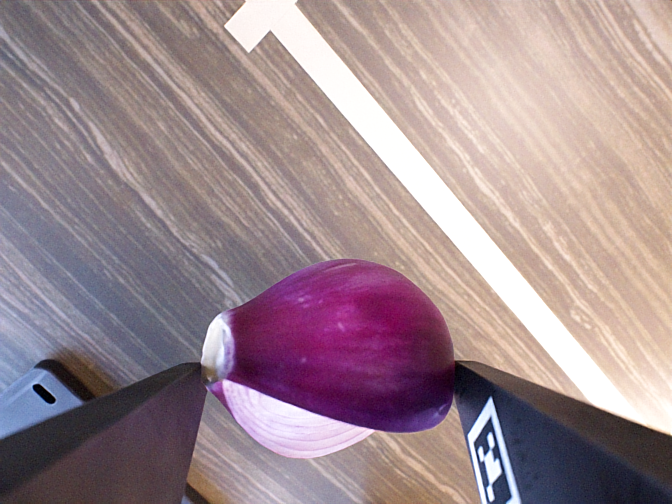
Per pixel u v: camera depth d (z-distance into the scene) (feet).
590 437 0.231
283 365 0.371
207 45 0.725
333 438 0.506
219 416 0.915
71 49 0.727
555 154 0.771
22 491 0.179
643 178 0.782
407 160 0.774
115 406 0.292
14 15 0.714
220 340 0.394
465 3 0.708
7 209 0.799
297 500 0.972
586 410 0.281
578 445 0.237
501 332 0.862
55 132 0.763
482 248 0.816
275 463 0.946
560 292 0.840
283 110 0.752
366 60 0.731
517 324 0.858
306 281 0.427
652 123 0.757
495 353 0.875
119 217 0.803
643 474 0.189
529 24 0.716
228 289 0.840
